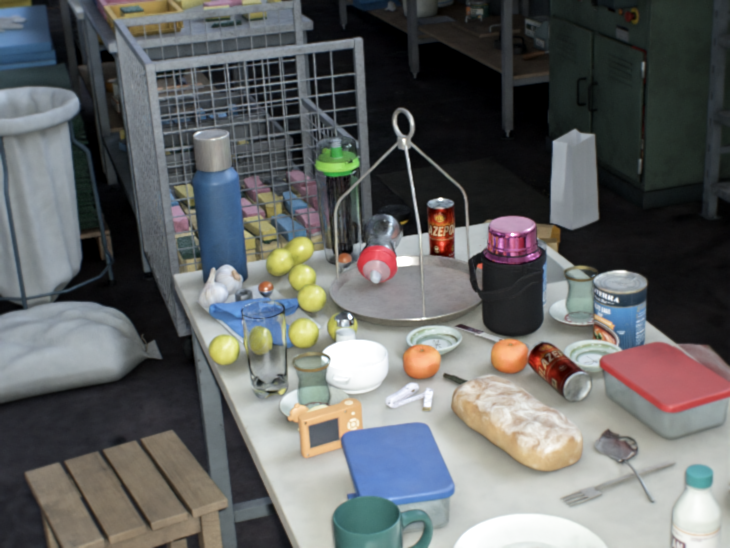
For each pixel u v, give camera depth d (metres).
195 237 3.822
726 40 4.383
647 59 4.615
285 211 3.992
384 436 1.734
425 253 2.536
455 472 1.758
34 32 5.689
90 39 5.120
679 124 4.742
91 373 3.640
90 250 4.728
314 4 9.252
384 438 1.729
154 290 4.332
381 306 2.295
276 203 3.954
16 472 3.247
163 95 5.930
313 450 1.815
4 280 4.010
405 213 4.034
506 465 1.768
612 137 4.951
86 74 6.429
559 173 4.611
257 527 2.955
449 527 1.634
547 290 2.331
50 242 3.998
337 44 3.493
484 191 5.106
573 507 1.662
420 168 5.437
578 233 4.626
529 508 1.665
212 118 4.697
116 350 3.662
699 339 3.757
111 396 3.614
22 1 7.508
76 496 2.271
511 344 2.030
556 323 2.195
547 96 6.465
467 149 5.676
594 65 4.997
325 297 2.258
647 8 4.555
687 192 4.853
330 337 2.191
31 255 3.976
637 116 4.728
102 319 3.728
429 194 5.115
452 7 7.704
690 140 4.783
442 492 1.599
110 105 5.805
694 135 4.781
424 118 6.197
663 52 4.609
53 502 2.256
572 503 1.665
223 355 2.050
